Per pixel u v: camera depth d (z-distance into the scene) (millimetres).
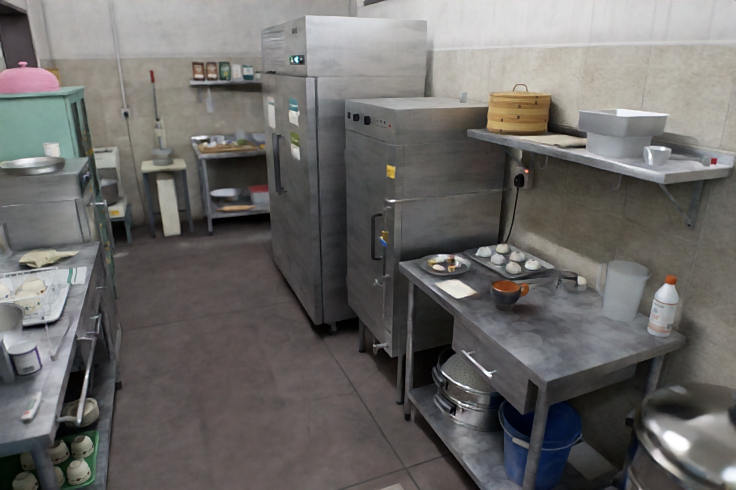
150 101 5071
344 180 2864
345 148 2803
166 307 3607
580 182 1961
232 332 3279
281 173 3417
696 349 1586
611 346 1548
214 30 5092
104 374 2482
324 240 2940
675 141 1561
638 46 1634
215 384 2744
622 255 1818
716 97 1419
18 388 1327
